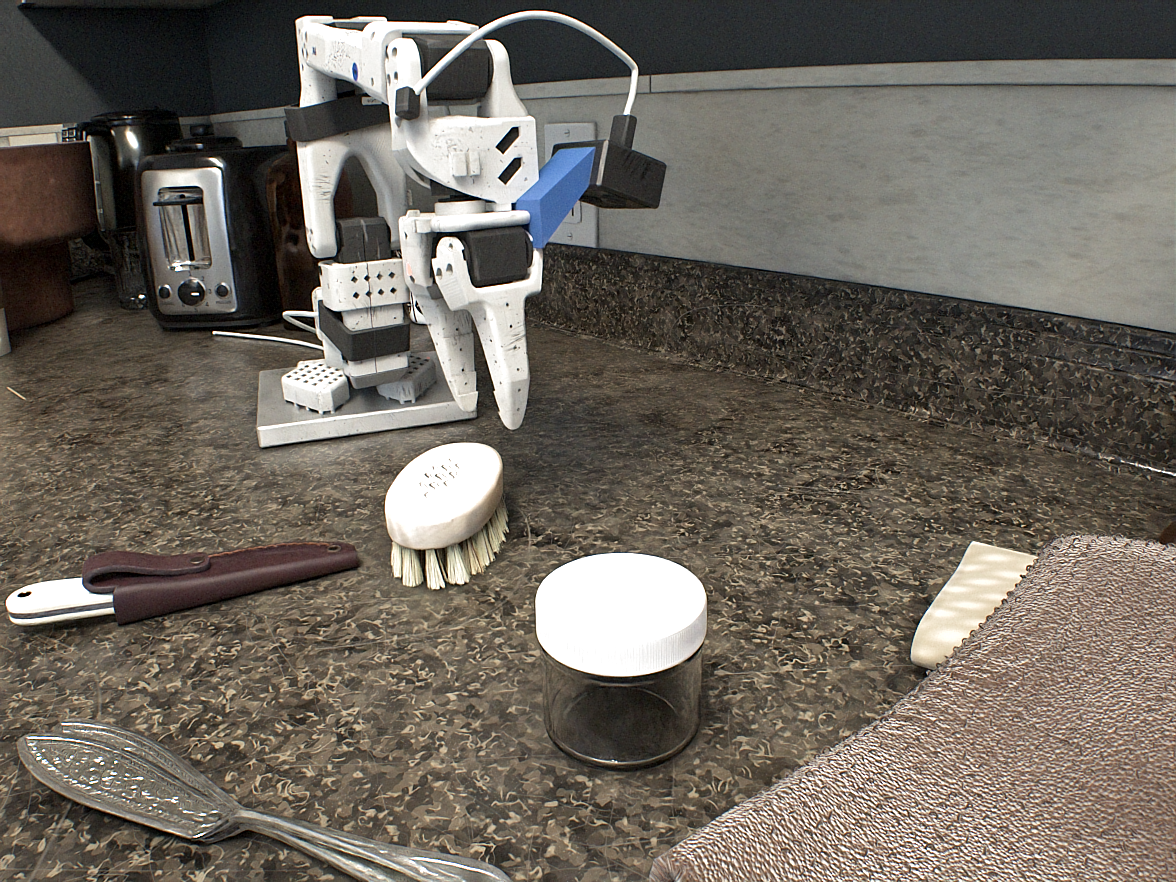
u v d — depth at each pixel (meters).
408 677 0.324
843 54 0.582
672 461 0.524
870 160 0.584
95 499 0.484
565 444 0.554
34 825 0.249
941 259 0.566
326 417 0.566
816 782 0.215
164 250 0.847
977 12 0.508
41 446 0.570
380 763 0.279
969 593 0.322
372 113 0.501
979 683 0.243
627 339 0.788
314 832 0.231
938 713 0.239
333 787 0.268
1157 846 0.191
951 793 0.216
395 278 0.538
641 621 0.261
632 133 0.405
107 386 0.706
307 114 0.483
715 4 0.646
